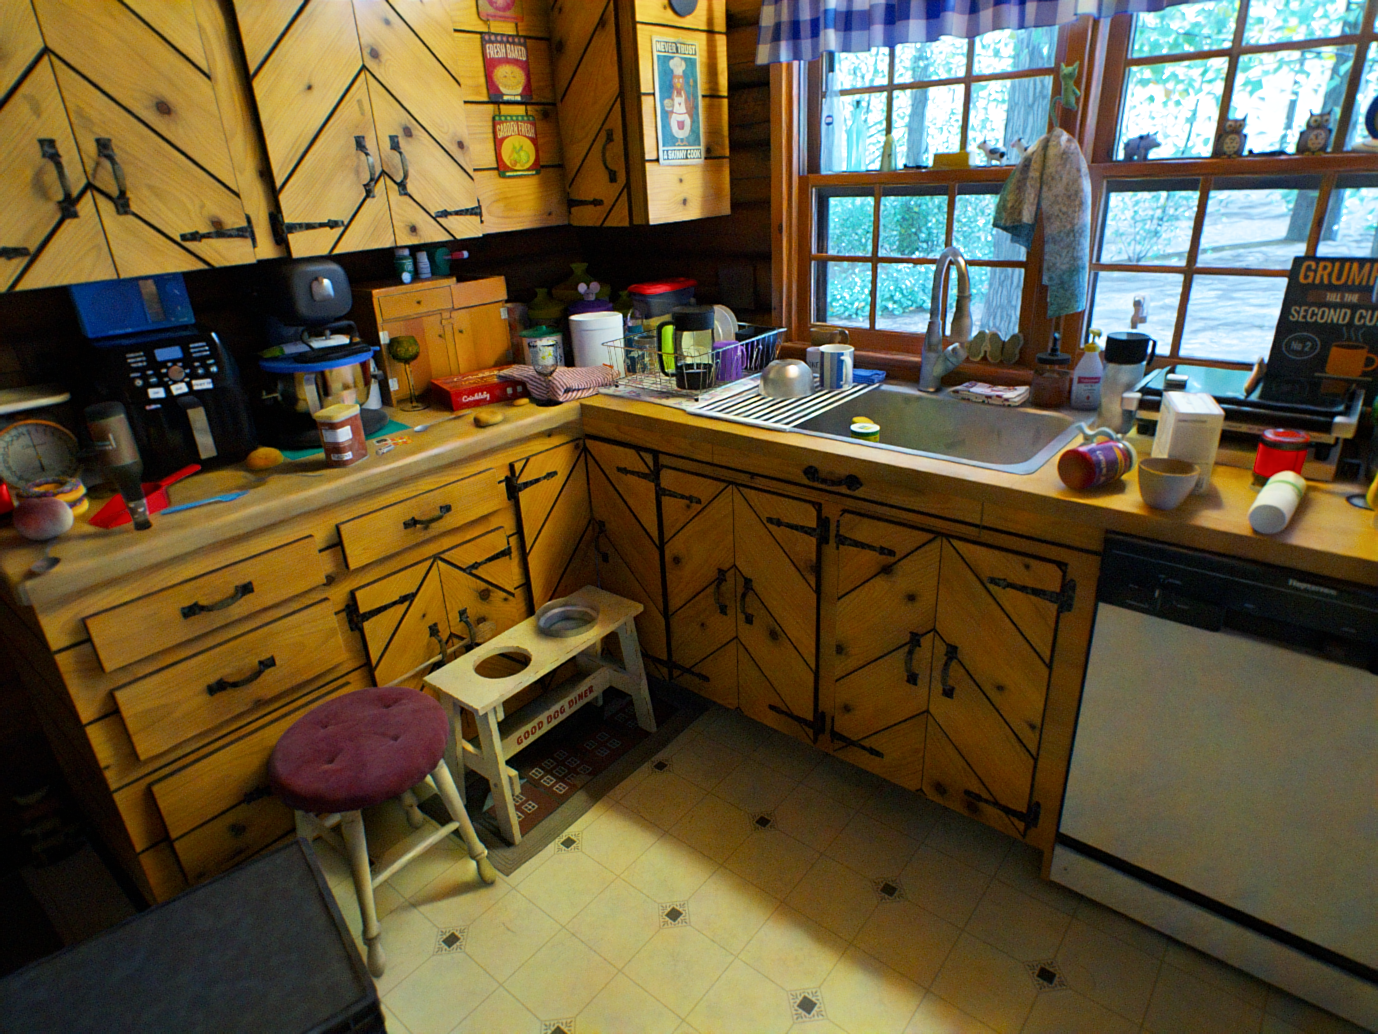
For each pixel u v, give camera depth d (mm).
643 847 1923
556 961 1657
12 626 1636
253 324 2005
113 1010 1148
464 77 2011
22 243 1416
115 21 1447
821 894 1776
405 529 1848
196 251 1624
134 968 1208
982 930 1676
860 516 1725
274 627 1663
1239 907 1473
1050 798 1683
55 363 1727
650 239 2659
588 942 1694
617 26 2016
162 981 1186
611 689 2502
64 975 1203
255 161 1691
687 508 2052
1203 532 1306
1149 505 1381
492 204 2152
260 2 1615
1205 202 1711
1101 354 1932
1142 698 1459
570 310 2511
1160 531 1348
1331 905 1370
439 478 1916
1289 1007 1497
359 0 1759
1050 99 1869
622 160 2131
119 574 1420
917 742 1830
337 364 1858
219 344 1740
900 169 2142
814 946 1660
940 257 1935
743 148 2349
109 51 1450
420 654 1956
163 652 1527
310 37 1700
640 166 2128
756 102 2252
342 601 1791
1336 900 1362
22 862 1954
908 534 1663
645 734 2297
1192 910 1549
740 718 2351
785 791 2071
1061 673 1574
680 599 2187
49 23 1380
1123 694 1479
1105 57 1770
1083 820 1619
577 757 2223
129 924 1282
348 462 1770
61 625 1391
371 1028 1168
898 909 1732
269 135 1680
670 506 2090
